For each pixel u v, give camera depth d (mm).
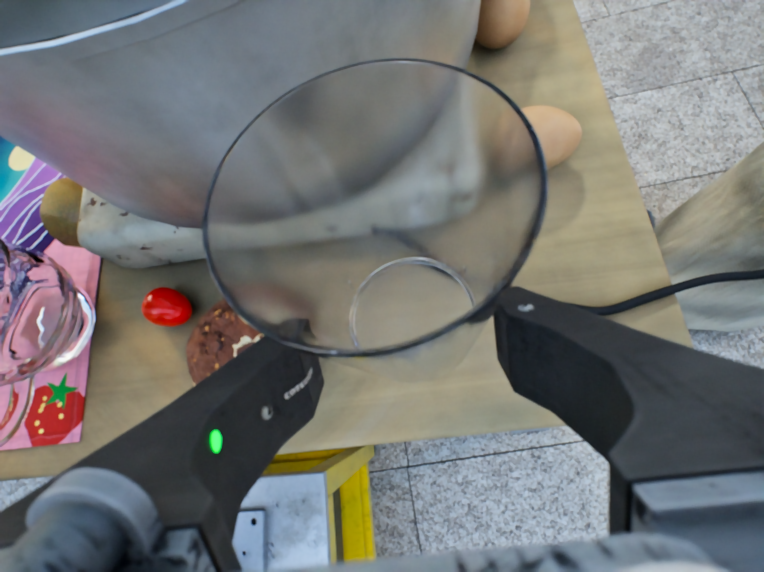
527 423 244
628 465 54
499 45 311
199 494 64
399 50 154
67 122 134
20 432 290
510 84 316
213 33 112
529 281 269
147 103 127
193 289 304
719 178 699
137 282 313
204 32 111
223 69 122
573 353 89
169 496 65
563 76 311
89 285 317
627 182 279
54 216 274
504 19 289
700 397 64
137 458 76
